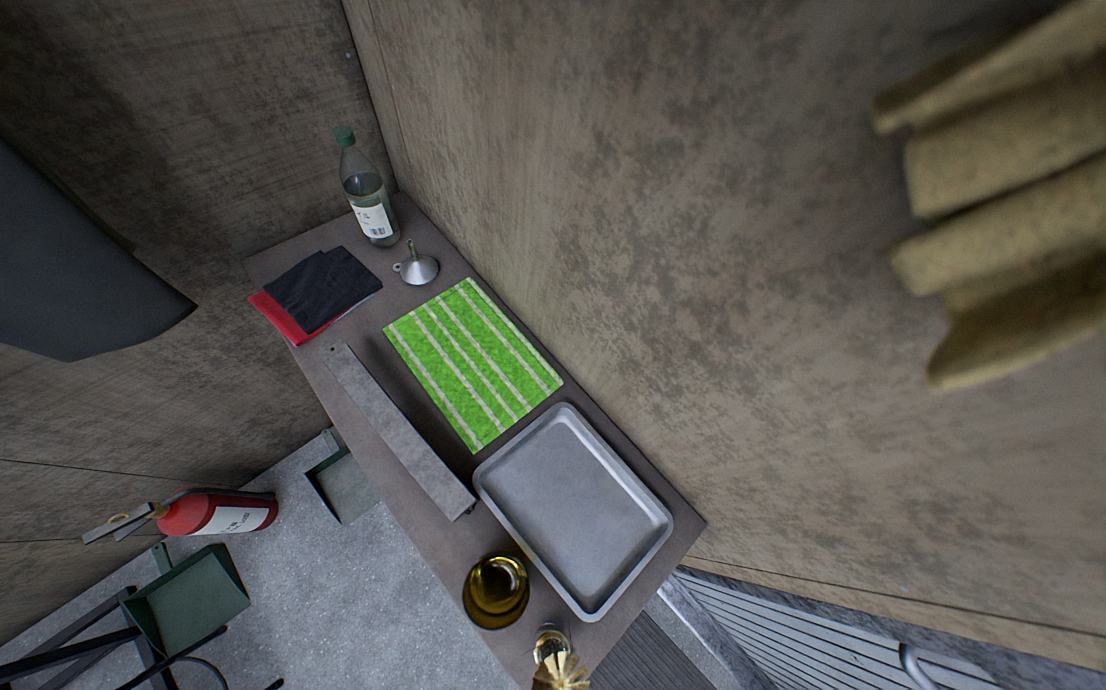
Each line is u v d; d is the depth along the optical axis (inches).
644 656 42.02
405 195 27.39
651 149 9.03
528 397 21.44
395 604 40.15
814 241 7.27
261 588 38.02
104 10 12.04
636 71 8.01
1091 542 6.04
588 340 18.27
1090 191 2.89
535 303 20.65
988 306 4.49
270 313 20.05
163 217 18.24
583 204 12.43
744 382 11.42
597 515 19.07
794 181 6.89
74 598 33.65
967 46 3.31
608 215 11.81
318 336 20.79
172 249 19.66
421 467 16.24
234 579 37.08
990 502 7.20
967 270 3.97
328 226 24.67
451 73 13.59
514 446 19.35
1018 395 5.83
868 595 12.42
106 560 33.36
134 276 14.11
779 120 6.44
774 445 11.96
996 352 3.69
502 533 17.89
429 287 23.86
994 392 6.10
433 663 38.14
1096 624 6.70
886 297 6.75
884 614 12.30
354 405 19.38
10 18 10.69
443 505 15.68
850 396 8.64
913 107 3.14
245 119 17.90
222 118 17.14
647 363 15.30
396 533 43.76
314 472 44.04
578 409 21.85
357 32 17.76
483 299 24.01
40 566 27.74
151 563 36.69
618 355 16.82
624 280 13.23
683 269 10.70
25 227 10.66
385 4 14.16
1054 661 7.93
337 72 19.42
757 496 14.55
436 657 38.47
